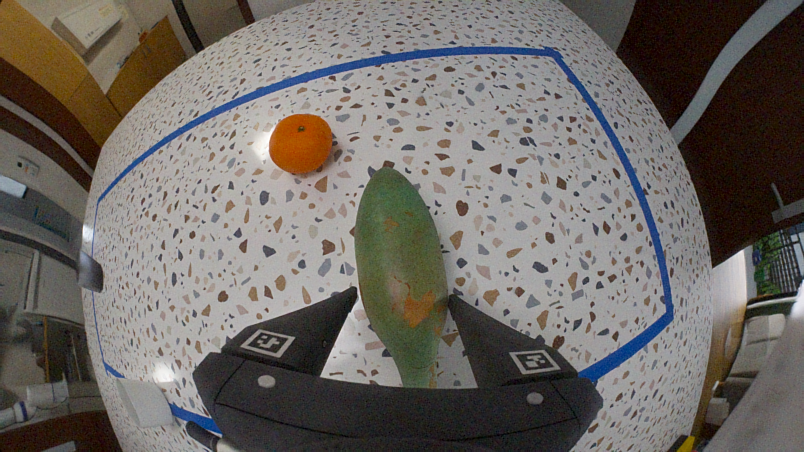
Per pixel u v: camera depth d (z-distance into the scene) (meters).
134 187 0.308
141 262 0.262
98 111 0.439
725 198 0.373
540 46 0.367
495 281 0.250
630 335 0.220
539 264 0.253
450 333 0.236
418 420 0.062
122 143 0.364
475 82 0.330
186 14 1.079
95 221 0.296
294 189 0.286
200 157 0.310
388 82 0.332
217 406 0.051
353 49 0.362
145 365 0.209
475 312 0.165
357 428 0.057
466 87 0.327
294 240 0.267
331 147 0.282
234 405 0.053
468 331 0.144
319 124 0.264
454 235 0.265
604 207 0.270
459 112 0.313
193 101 0.358
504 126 0.305
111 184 0.323
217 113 0.336
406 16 0.394
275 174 0.293
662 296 0.229
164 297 0.247
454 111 0.313
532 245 0.259
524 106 0.316
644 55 0.645
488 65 0.343
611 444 0.167
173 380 0.210
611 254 0.252
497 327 0.139
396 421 0.061
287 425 0.052
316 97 0.329
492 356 0.106
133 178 0.315
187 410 0.196
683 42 0.277
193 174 0.302
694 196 0.272
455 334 0.236
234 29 1.650
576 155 0.292
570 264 0.251
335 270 0.257
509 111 0.313
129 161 0.334
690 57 0.291
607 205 0.271
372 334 0.238
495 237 0.263
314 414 0.059
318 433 0.052
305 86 0.338
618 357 0.213
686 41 0.250
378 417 0.062
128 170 0.325
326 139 0.267
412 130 0.305
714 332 0.690
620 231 0.260
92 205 0.317
